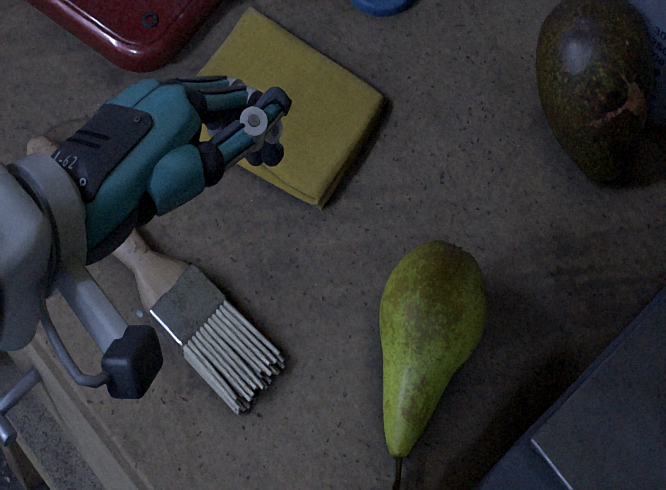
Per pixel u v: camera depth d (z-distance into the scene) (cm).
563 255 67.8
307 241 67.3
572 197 69.6
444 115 71.6
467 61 73.5
